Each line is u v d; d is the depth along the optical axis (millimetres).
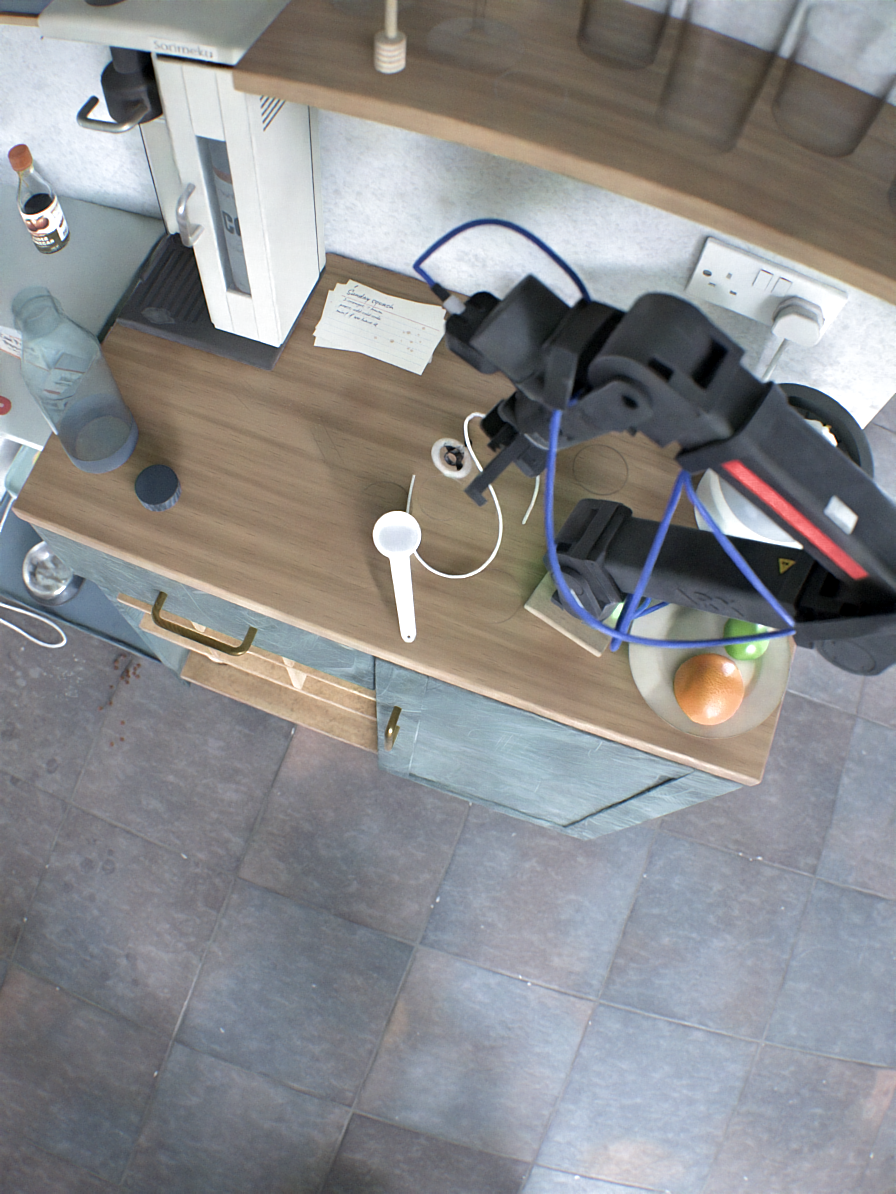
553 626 933
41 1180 1426
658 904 1713
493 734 1104
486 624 934
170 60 633
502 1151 1531
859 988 1668
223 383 1002
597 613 850
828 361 938
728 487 919
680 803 1097
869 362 912
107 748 1739
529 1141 1541
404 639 919
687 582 737
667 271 911
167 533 942
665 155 565
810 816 1785
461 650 923
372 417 1000
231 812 1718
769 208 557
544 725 957
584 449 1004
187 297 1016
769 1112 1575
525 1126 1551
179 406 990
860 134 594
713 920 1707
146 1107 1509
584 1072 1595
